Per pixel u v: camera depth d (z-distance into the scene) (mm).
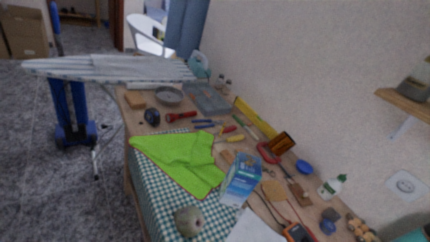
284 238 563
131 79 1082
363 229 666
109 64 1135
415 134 586
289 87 924
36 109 1831
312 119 847
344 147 753
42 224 1161
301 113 887
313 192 758
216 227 550
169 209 553
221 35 1308
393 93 518
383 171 660
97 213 1287
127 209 1357
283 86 950
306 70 845
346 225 678
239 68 1197
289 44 898
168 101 901
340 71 735
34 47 2349
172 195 589
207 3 1414
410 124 589
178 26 1414
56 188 1338
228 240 525
